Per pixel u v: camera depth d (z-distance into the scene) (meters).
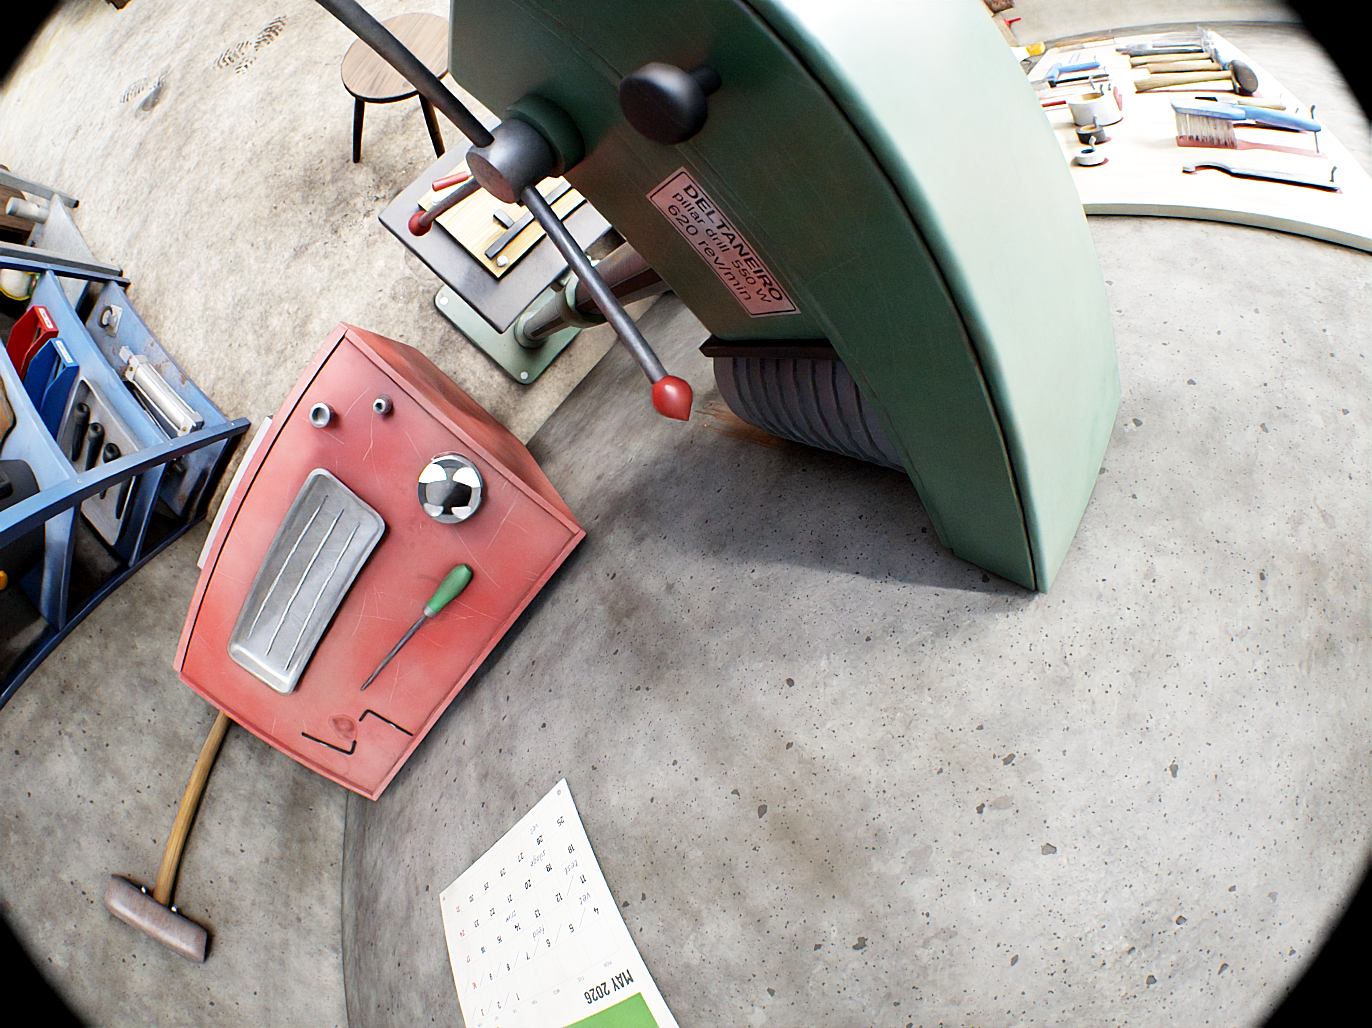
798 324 0.248
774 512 0.472
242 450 1.084
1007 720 0.202
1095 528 0.219
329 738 0.575
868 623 0.319
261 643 0.495
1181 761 0.099
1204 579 0.136
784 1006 0.153
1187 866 0.058
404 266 1.193
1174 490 0.177
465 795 0.512
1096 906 0.088
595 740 0.432
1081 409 0.186
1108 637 0.178
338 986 0.322
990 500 0.204
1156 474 0.193
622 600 0.561
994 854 0.154
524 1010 0.220
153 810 0.290
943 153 0.103
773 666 0.355
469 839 0.445
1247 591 0.104
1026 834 0.149
